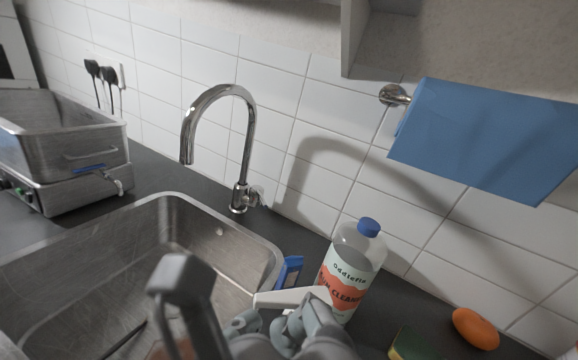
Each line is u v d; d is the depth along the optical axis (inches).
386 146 19.82
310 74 20.71
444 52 16.58
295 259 16.03
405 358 15.46
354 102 19.81
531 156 12.37
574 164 11.87
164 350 19.54
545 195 12.65
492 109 12.63
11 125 17.01
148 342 19.81
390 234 22.29
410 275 22.79
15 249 17.46
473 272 20.18
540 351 20.41
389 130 19.31
